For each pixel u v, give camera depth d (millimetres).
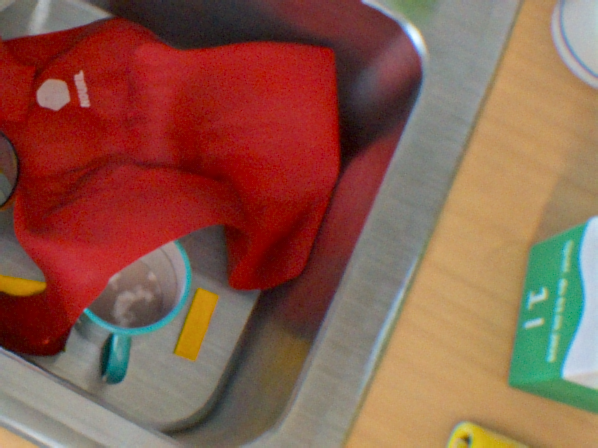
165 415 656
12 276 686
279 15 642
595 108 563
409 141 554
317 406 508
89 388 662
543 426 506
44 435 503
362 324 521
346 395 508
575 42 557
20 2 752
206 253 690
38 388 512
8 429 507
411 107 571
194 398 659
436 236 539
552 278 496
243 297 680
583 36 549
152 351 669
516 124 560
